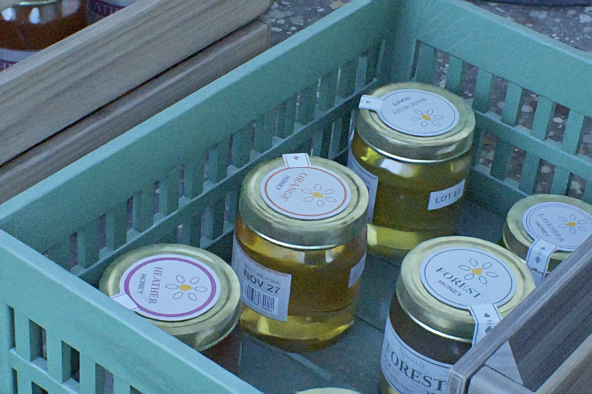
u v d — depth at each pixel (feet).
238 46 2.824
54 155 2.478
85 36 2.417
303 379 2.361
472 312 2.120
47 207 2.066
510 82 2.617
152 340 1.821
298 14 3.386
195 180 2.374
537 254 2.398
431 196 2.533
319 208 2.296
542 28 3.435
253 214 2.278
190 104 2.263
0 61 2.531
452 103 2.590
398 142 2.475
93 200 2.153
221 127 2.361
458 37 2.642
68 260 2.175
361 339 2.454
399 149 2.480
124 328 1.846
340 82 2.673
